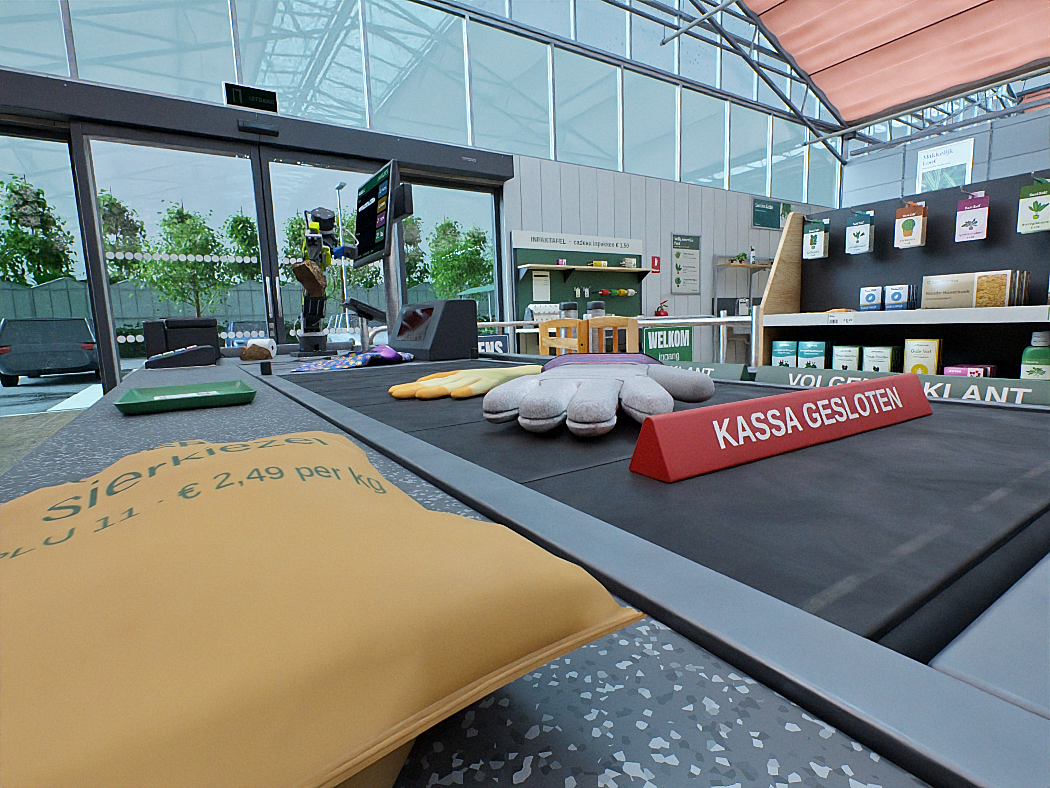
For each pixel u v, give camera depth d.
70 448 0.412
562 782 0.098
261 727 0.074
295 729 0.076
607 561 0.179
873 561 0.180
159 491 0.117
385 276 1.623
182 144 3.568
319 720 0.078
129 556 0.092
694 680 0.125
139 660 0.078
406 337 1.394
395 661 0.084
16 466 0.360
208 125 3.585
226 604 0.087
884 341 1.881
